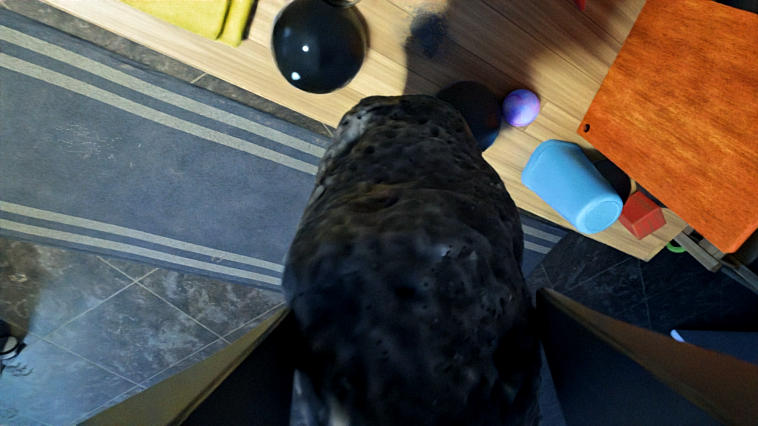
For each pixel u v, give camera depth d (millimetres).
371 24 377
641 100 420
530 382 108
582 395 90
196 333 1685
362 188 162
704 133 361
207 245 1448
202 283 1545
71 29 1008
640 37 425
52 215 1261
